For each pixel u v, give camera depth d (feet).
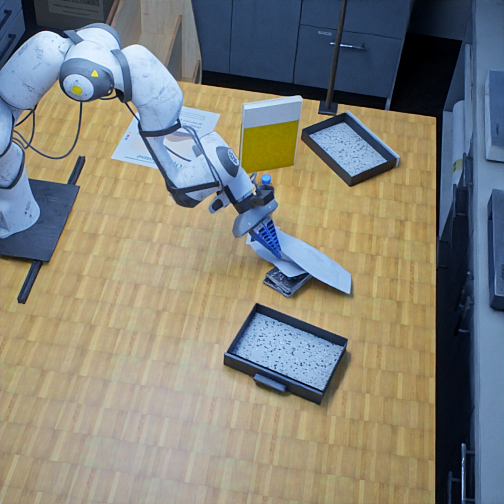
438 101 14.249
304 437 6.412
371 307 7.296
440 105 14.179
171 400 6.561
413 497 6.135
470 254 8.716
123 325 7.014
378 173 8.417
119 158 8.374
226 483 6.123
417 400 6.691
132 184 8.141
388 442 6.425
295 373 6.766
